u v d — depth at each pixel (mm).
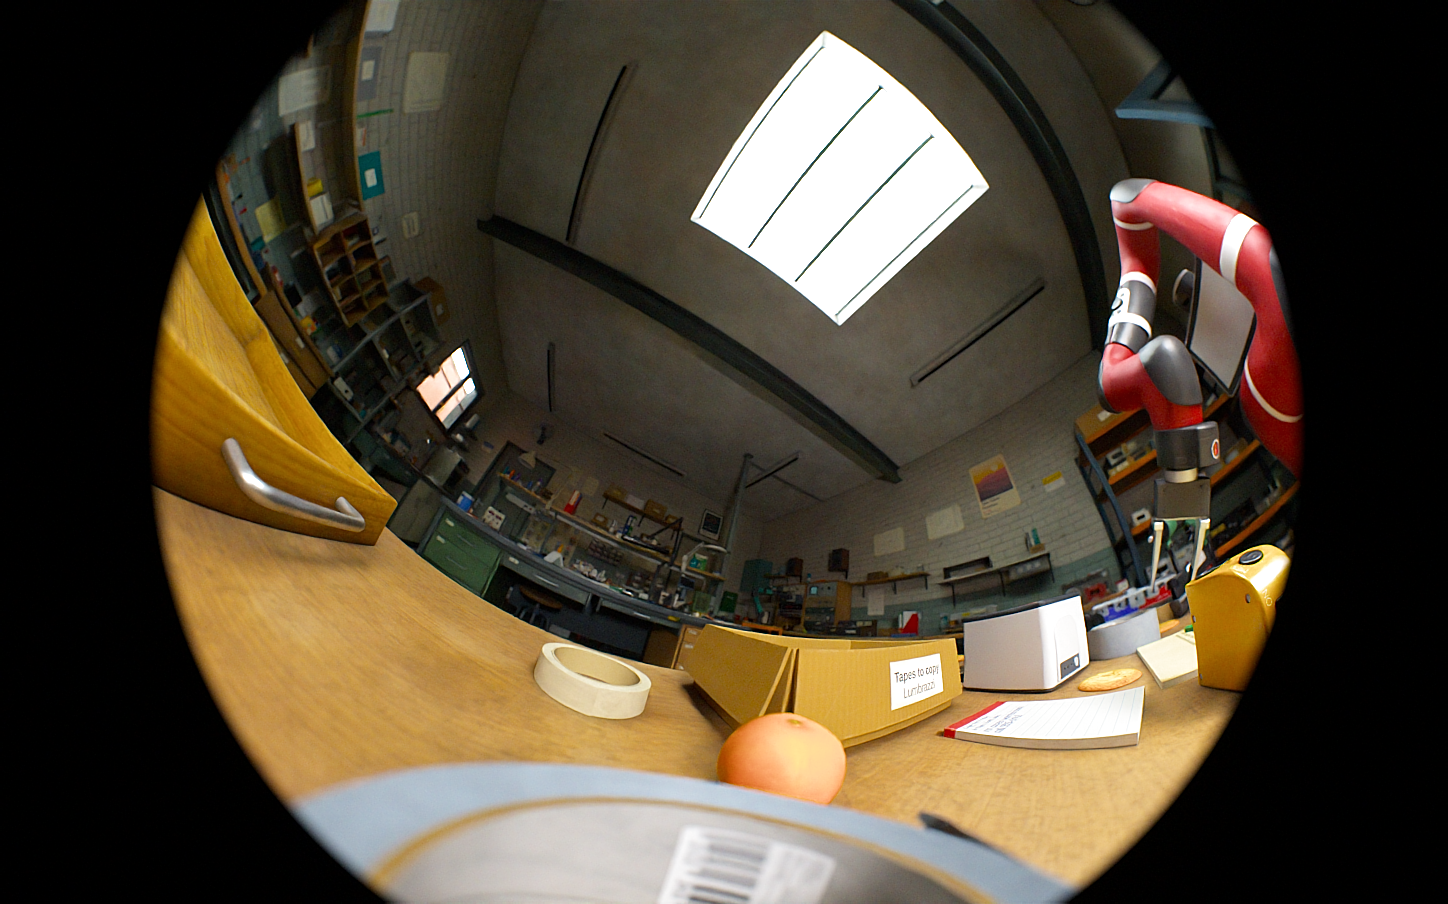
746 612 3910
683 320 2008
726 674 160
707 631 249
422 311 1099
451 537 903
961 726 72
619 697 111
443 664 57
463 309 1741
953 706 123
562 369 2893
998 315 1226
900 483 2795
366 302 594
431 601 105
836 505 3628
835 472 3282
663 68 572
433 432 2003
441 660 58
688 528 4214
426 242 882
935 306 1438
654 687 184
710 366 2438
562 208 1380
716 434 3217
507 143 838
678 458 3862
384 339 925
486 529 1040
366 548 78
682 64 554
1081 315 801
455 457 2278
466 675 63
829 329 1873
